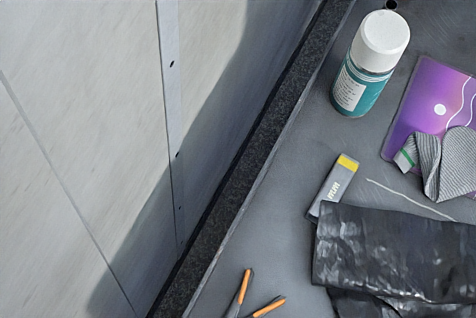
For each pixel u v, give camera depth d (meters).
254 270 0.981
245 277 0.955
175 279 1.828
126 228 1.008
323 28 2.090
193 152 1.226
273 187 1.021
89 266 0.907
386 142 1.052
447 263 0.986
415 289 0.962
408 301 0.975
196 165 1.325
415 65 1.099
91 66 0.576
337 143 1.049
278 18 1.405
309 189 1.024
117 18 0.579
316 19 2.069
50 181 0.616
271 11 1.285
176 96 0.893
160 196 1.135
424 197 1.031
